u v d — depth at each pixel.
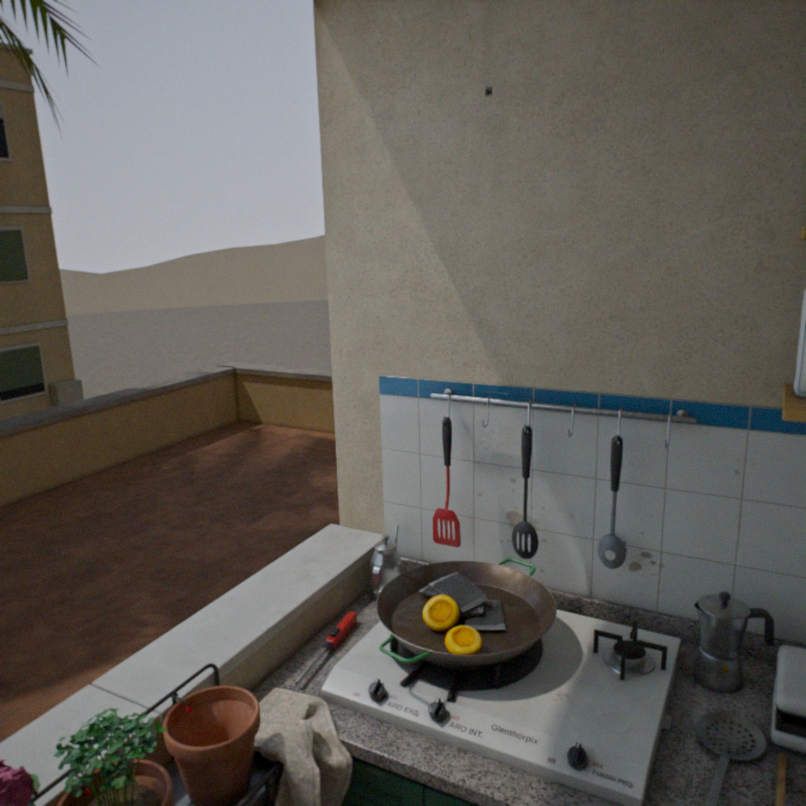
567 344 1.543
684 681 1.411
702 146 1.331
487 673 1.381
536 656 1.430
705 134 1.324
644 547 1.555
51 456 5.173
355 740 1.272
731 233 1.341
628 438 1.517
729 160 1.315
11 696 2.833
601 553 1.530
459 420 1.705
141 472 5.510
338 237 1.762
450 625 1.421
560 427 1.585
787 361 1.344
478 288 1.613
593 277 1.483
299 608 1.556
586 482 1.585
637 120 1.375
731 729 1.274
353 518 1.943
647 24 1.329
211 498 4.921
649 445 1.499
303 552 1.806
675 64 1.322
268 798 1.162
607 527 1.586
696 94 1.317
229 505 4.784
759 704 1.338
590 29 1.378
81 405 5.428
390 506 1.863
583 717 1.250
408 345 1.735
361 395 1.837
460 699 1.307
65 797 1.007
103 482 5.306
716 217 1.347
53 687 2.883
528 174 1.500
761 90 1.266
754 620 1.476
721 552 1.477
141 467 5.630
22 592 3.672
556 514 1.638
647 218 1.406
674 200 1.375
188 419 6.366
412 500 1.825
